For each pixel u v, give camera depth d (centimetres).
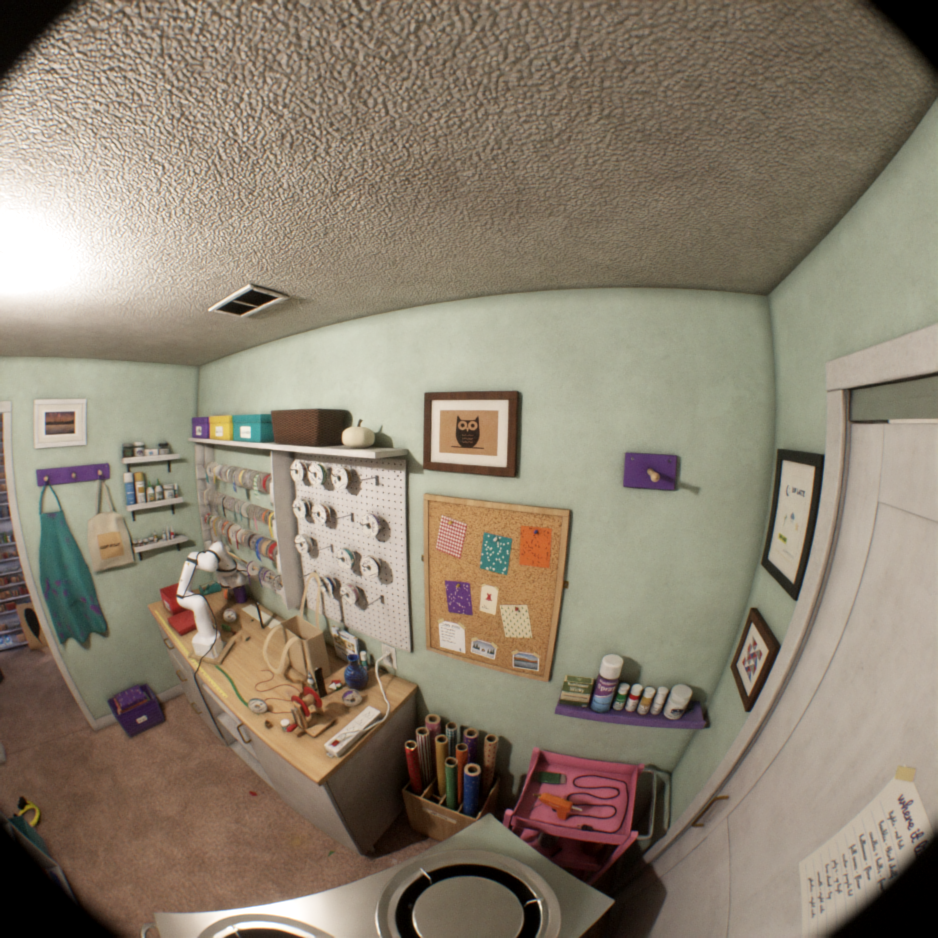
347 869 66.0
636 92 21.0
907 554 17.9
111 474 125.9
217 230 46.3
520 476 96.4
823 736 21.2
